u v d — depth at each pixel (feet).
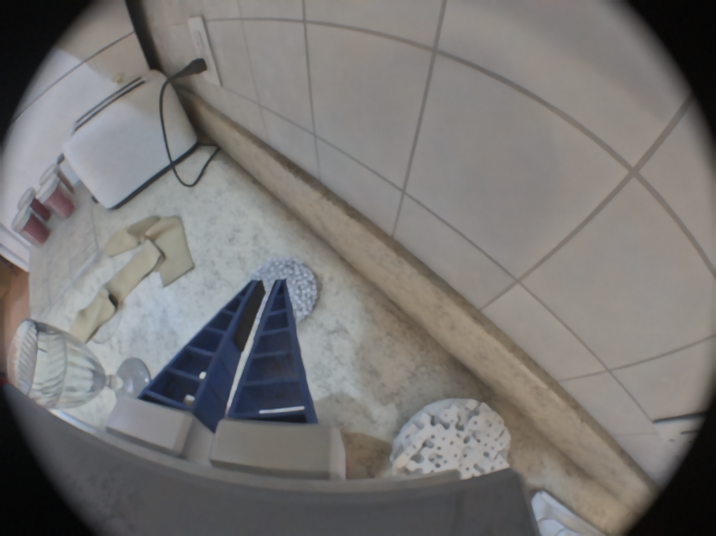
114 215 1.272
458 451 0.708
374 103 0.494
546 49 0.204
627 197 0.237
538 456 0.748
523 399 0.740
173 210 1.283
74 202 1.239
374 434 0.825
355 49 0.415
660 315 0.258
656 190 0.193
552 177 0.325
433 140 0.459
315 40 0.456
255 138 1.076
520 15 0.192
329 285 1.098
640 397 0.352
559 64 0.205
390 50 0.370
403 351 0.976
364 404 0.877
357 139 0.619
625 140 0.198
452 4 0.238
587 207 0.303
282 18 0.453
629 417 0.402
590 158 0.256
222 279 1.092
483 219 0.497
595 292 0.368
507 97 0.296
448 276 0.725
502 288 0.580
